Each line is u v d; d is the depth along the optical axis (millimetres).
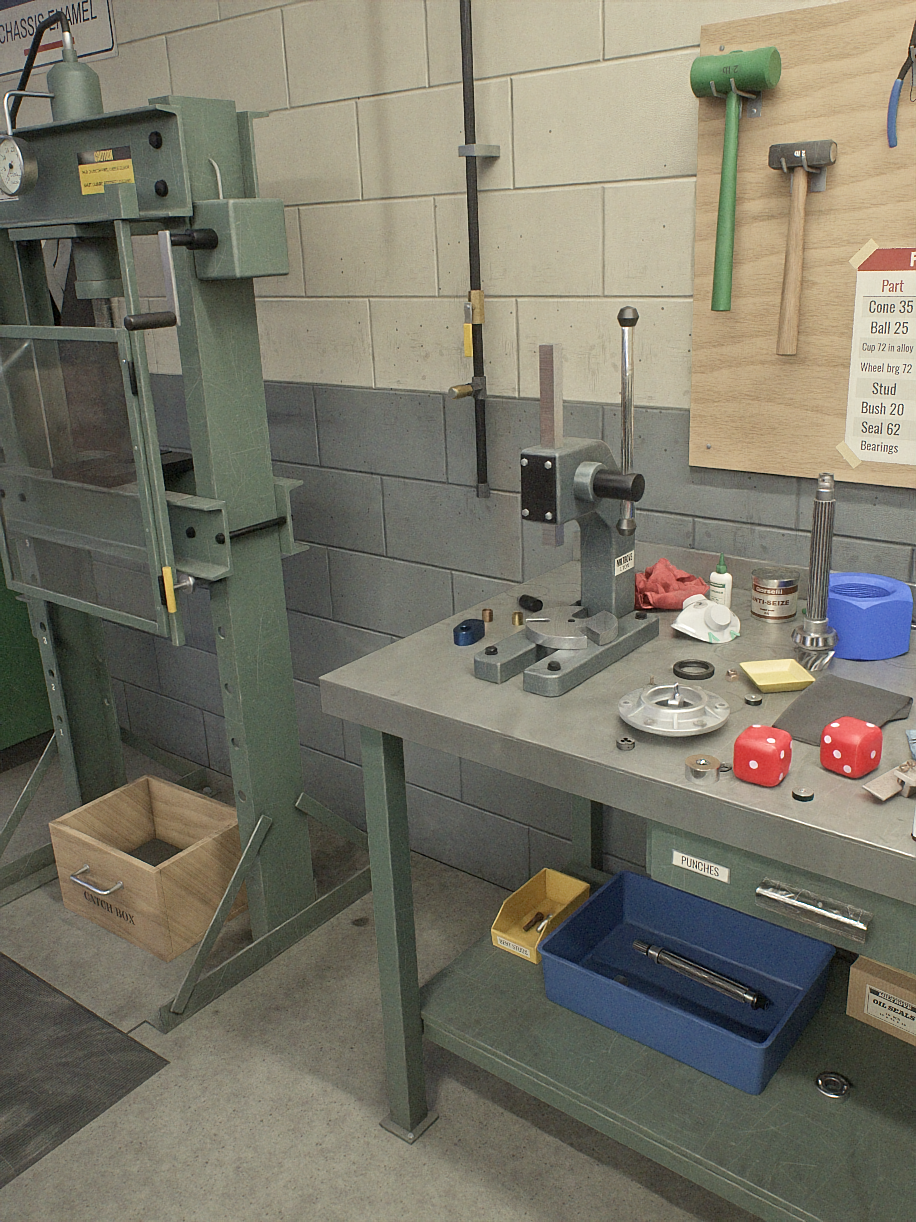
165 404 2989
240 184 2027
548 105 2012
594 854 2338
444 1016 1906
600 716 1512
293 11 2324
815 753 1380
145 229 2190
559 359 1548
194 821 2741
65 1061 2170
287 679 2348
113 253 2220
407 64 2181
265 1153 1936
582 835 2325
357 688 1642
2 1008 2331
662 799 1339
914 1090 1699
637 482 1558
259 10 2383
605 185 1986
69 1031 2253
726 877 1327
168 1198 1853
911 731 1408
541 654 1706
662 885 2068
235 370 2093
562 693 1584
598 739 1444
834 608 1657
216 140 1969
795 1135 1626
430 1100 2038
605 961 2024
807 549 1940
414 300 2340
